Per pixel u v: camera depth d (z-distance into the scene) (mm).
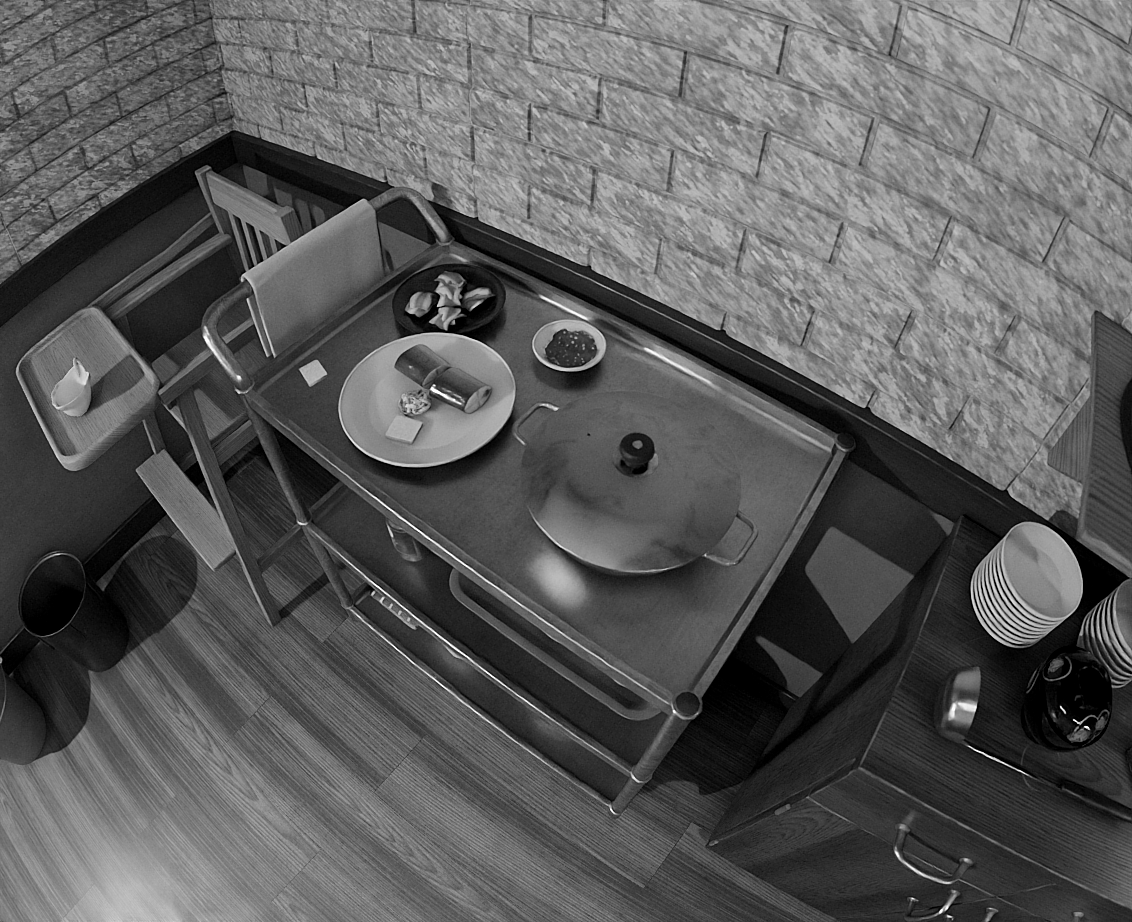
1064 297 558
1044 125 464
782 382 875
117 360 1071
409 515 748
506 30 775
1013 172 518
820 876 937
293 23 989
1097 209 475
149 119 1132
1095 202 472
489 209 1036
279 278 895
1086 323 555
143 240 1292
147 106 1112
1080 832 518
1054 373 617
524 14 746
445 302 964
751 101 658
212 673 1467
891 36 511
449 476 811
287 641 1541
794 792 814
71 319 1130
